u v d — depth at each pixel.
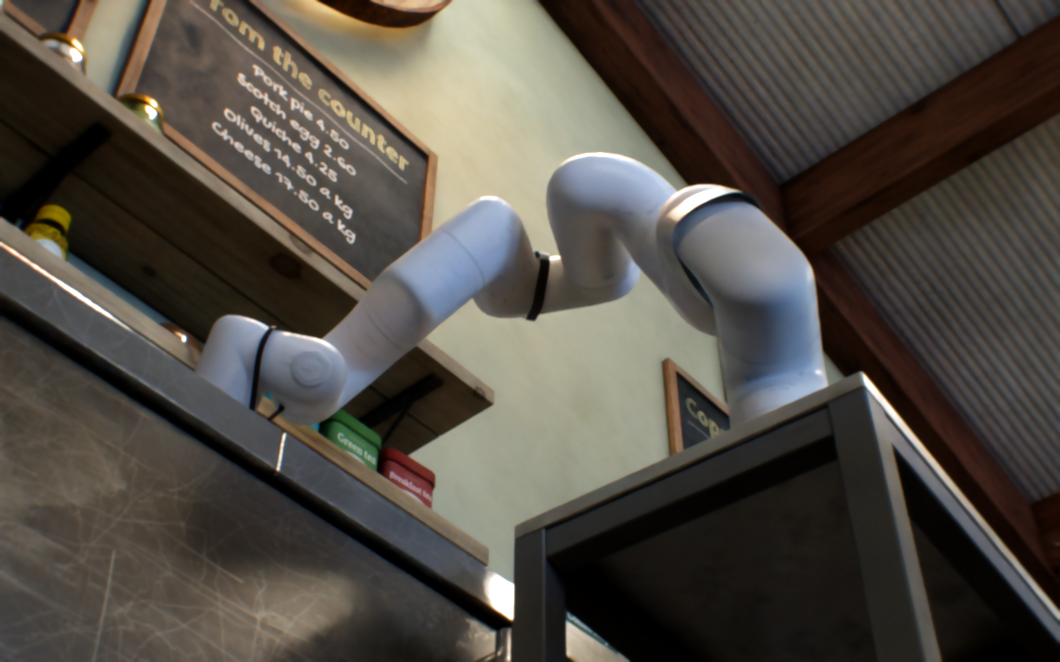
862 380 0.980
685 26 4.017
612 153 3.653
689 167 3.947
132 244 1.927
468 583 1.146
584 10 3.749
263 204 2.308
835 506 1.070
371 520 1.088
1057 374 4.426
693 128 3.881
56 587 0.843
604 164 1.505
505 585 1.185
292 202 2.393
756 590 1.148
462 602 1.147
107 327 0.966
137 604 0.885
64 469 0.891
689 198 1.357
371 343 1.566
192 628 0.910
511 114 3.283
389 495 1.839
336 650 1.004
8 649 0.797
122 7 2.303
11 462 0.862
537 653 1.014
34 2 2.117
